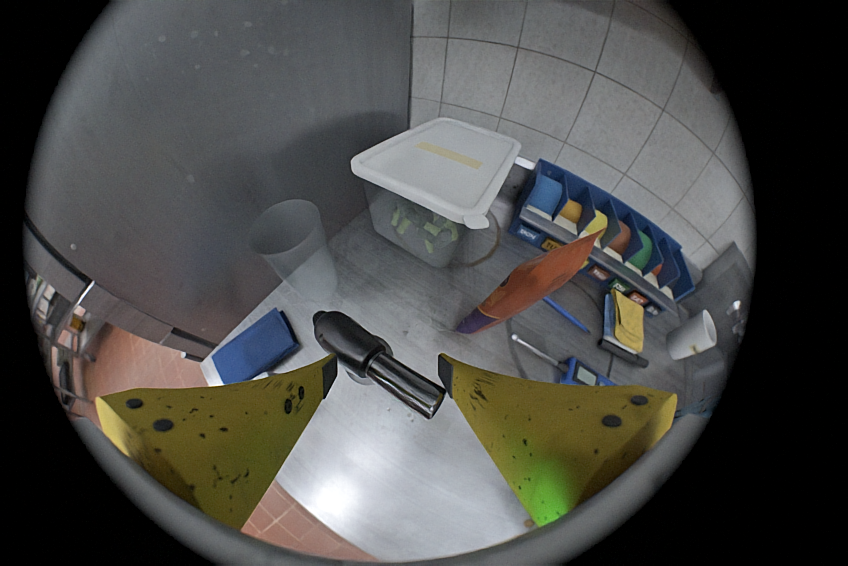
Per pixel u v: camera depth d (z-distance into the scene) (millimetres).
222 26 101
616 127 207
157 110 99
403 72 360
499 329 238
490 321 156
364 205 503
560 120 277
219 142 173
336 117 297
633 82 139
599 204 276
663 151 156
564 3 130
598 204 277
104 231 89
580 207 271
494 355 216
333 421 171
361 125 354
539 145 337
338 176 376
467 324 197
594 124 235
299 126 253
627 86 151
